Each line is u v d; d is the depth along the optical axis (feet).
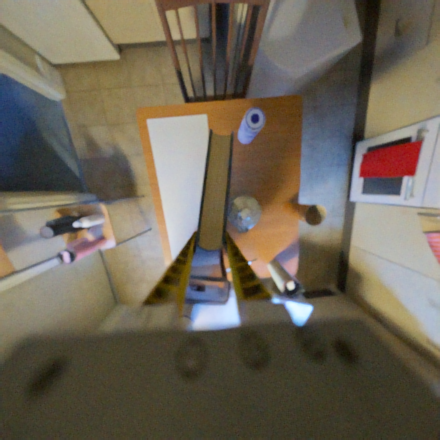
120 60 3.490
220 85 3.702
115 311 4.742
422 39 2.555
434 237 2.589
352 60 3.715
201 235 0.456
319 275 5.136
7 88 3.509
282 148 1.793
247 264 0.338
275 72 2.306
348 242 4.611
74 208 2.773
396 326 3.390
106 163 3.988
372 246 3.745
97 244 2.703
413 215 2.903
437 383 2.606
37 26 2.605
